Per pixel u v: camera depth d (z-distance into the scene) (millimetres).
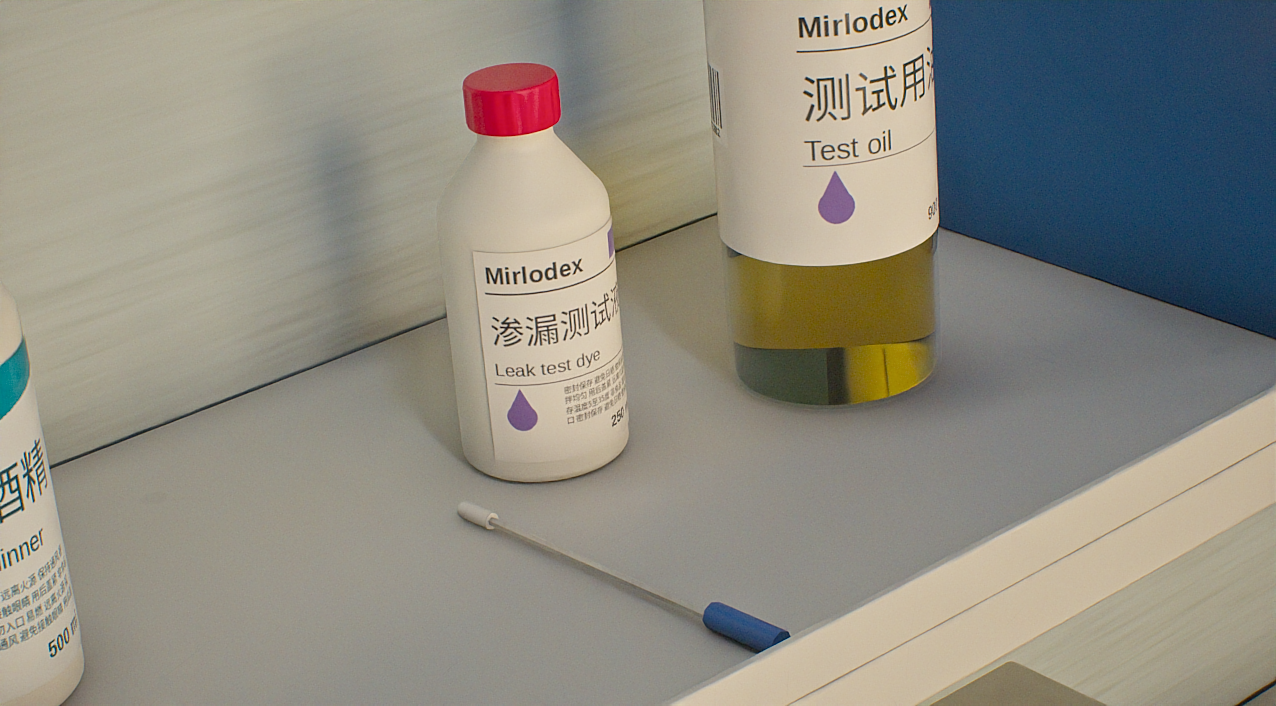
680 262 1098
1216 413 930
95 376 967
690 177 1135
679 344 1021
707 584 846
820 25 893
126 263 963
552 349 898
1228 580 1492
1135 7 985
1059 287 1045
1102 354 983
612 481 918
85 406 968
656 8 1096
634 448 941
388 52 1014
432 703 791
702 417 960
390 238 1039
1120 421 930
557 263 887
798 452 928
